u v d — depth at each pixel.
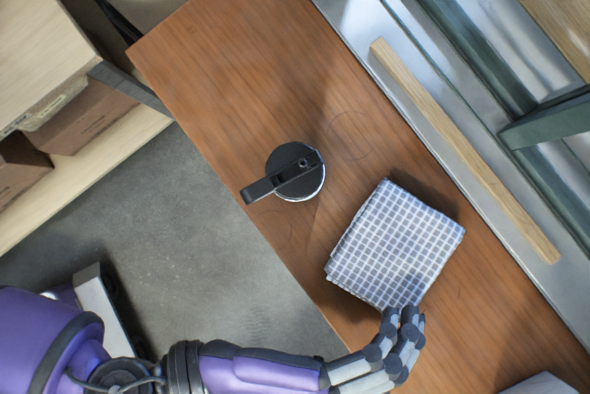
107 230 1.778
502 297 0.765
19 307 0.597
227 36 0.802
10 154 1.349
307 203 0.787
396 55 0.749
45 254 1.789
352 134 0.786
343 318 0.779
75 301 1.580
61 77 0.869
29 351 0.564
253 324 1.737
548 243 0.728
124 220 1.775
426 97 0.745
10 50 0.876
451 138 0.741
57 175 1.541
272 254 1.739
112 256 1.774
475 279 0.768
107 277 1.729
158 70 0.808
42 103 0.888
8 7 0.879
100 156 1.535
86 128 1.420
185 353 0.605
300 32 0.795
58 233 1.789
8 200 1.499
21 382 0.555
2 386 0.559
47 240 1.790
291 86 0.794
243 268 1.744
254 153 0.795
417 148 0.779
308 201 0.787
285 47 0.796
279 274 1.736
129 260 1.770
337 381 0.557
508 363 0.762
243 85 0.799
